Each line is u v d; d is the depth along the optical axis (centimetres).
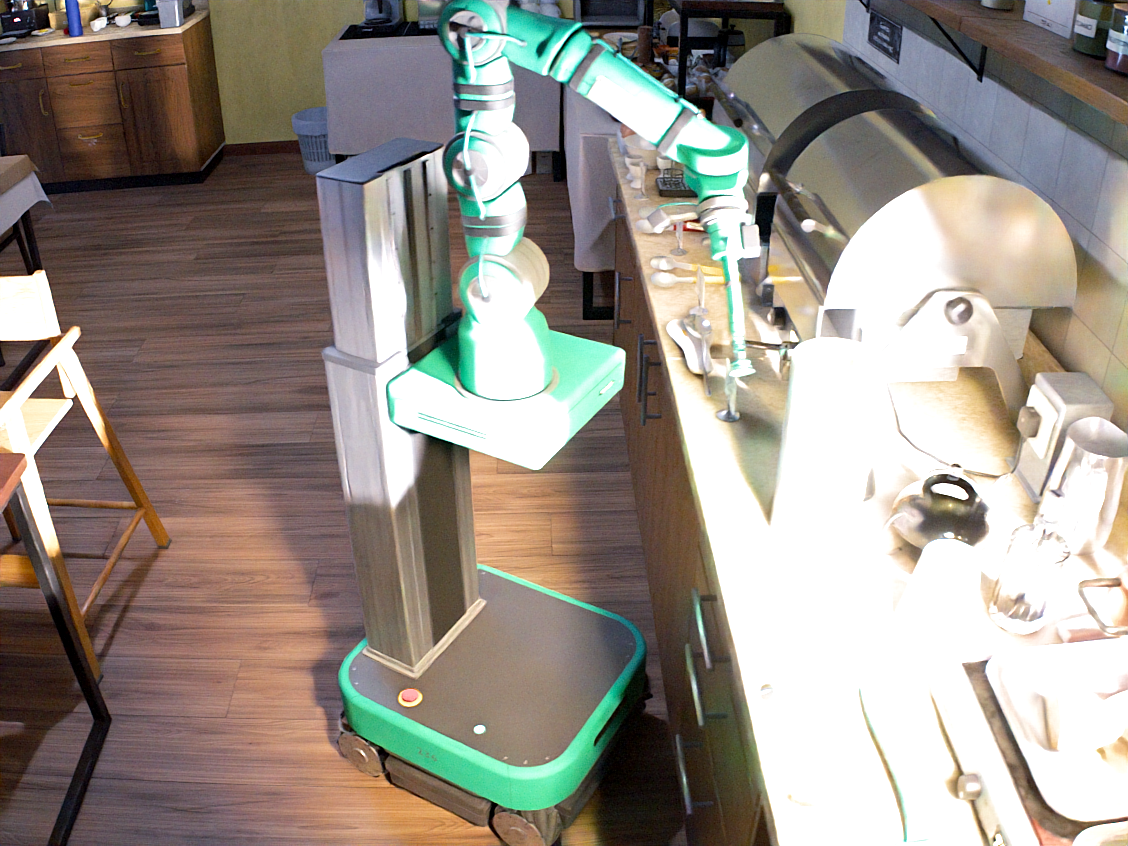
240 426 331.9
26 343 385.5
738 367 131.3
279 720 225.6
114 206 519.3
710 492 152.3
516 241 155.9
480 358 160.1
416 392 166.4
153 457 316.3
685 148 136.0
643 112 135.4
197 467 311.7
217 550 277.4
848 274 150.8
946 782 105.5
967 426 167.3
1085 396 142.7
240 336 386.6
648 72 416.4
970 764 102.9
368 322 164.2
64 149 521.9
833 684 119.0
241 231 480.4
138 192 537.1
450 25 135.5
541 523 288.5
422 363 174.1
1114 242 152.0
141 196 531.0
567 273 432.0
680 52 346.7
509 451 161.0
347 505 187.5
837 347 131.8
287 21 545.3
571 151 421.3
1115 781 97.0
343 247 158.9
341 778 212.0
